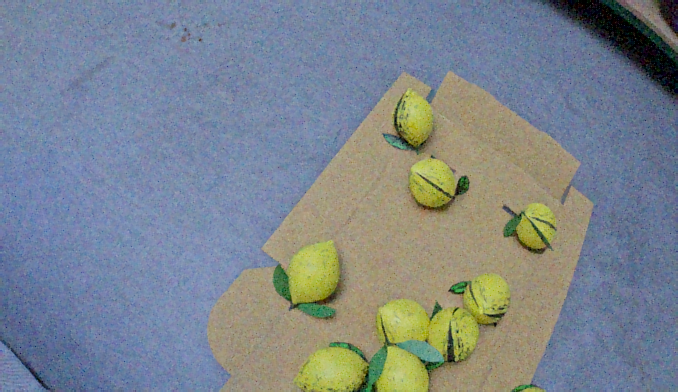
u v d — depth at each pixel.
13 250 0.467
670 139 0.685
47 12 0.731
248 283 0.470
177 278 0.481
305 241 0.512
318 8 0.726
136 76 0.626
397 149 0.580
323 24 0.703
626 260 0.532
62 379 0.398
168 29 0.684
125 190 0.529
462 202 0.550
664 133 0.690
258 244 0.510
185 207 0.525
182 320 0.458
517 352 0.461
